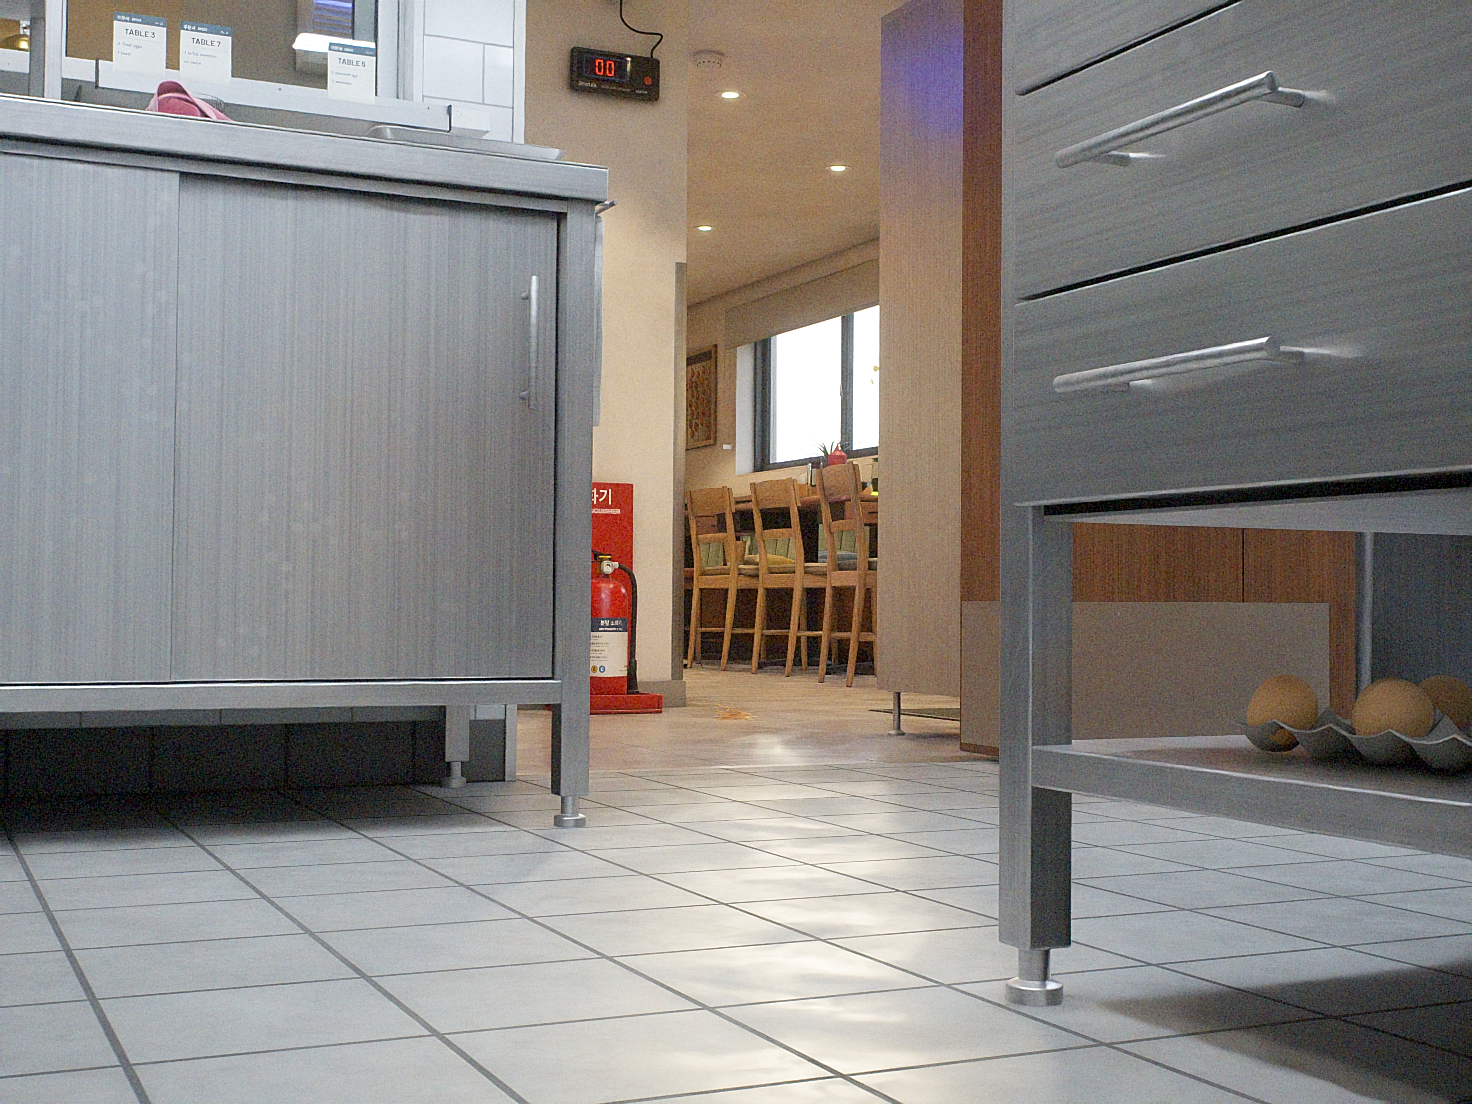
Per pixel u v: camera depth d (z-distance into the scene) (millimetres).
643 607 4946
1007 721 1326
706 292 10898
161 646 2103
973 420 3396
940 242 3810
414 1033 1202
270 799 2598
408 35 2884
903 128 3959
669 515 4986
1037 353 1268
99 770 2624
